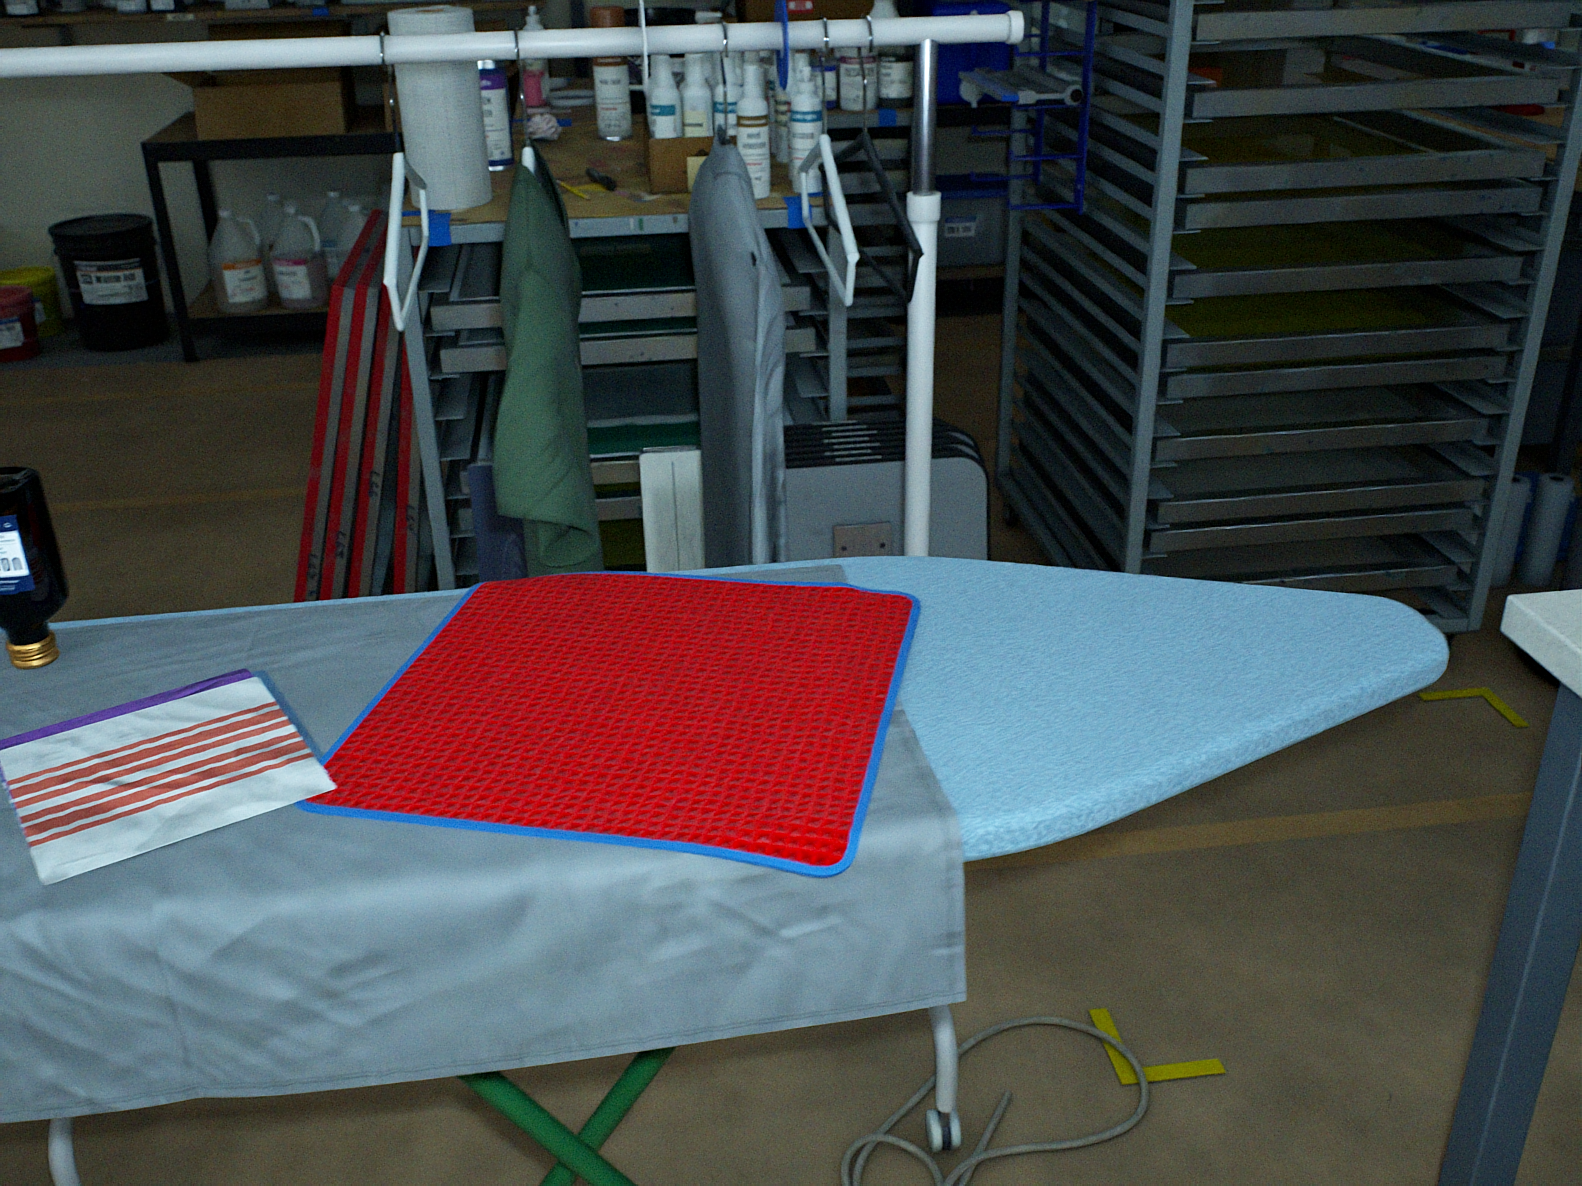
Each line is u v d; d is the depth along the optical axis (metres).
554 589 1.135
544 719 0.965
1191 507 2.517
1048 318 3.050
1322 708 0.977
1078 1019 1.957
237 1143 1.795
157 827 0.862
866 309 3.259
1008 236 3.096
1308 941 2.086
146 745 0.943
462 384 2.476
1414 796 2.396
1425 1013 1.954
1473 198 2.347
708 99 2.342
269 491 3.645
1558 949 1.118
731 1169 1.745
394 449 3.093
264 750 0.935
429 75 2.191
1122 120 2.464
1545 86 2.287
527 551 1.411
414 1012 0.847
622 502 2.450
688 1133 1.795
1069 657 1.032
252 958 0.813
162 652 1.062
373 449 2.522
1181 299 2.358
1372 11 2.198
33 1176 1.756
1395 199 2.331
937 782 0.896
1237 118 3.001
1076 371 2.862
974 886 2.211
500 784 0.898
